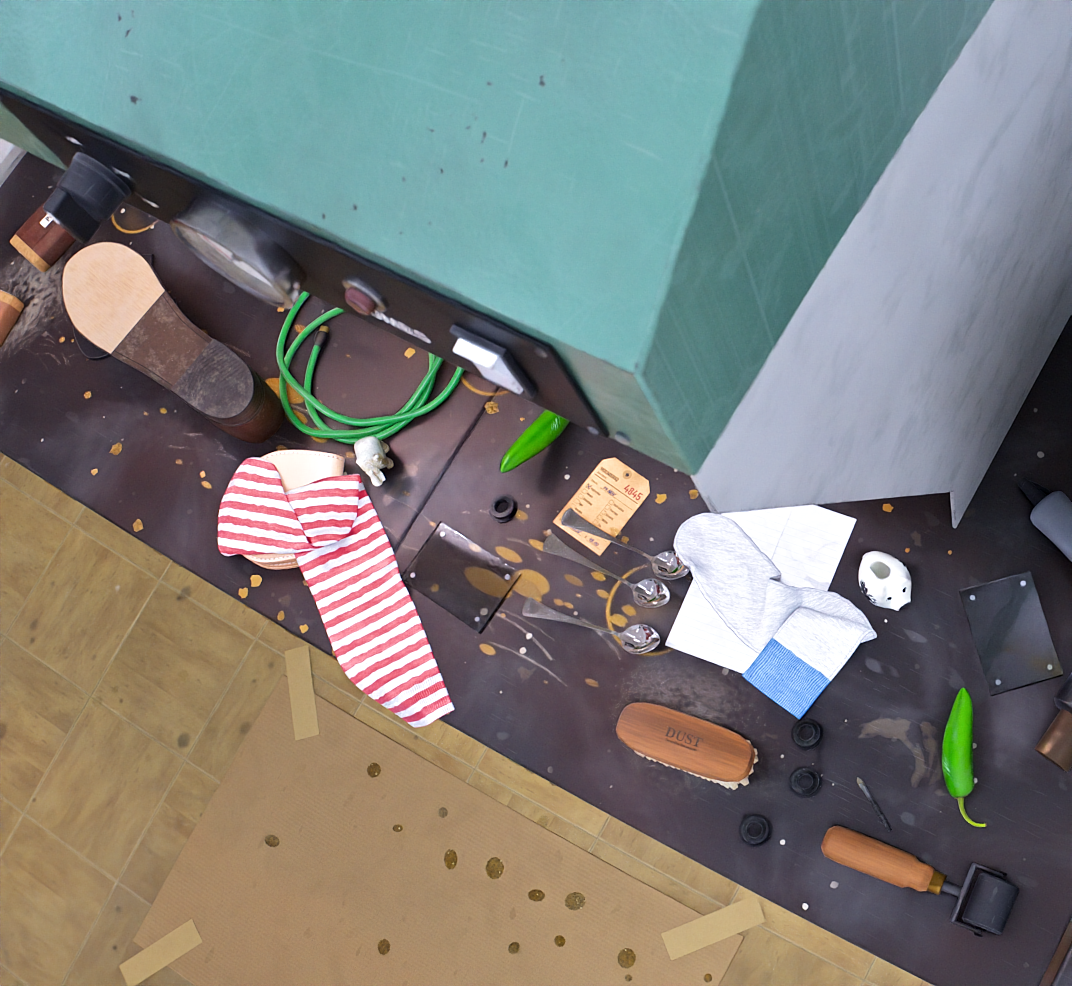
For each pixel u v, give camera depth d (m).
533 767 1.227
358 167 0.513
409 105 0.499
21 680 2.153
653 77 0.471
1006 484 1.317
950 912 1.193
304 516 1.271
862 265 0.696
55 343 1.362
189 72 0.523
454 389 1.345
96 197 0.591
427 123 0.499
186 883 2.050
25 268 1.392
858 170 0.621
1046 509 1.273
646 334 0.499
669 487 1.313
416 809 2.097
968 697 1.210
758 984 2.028
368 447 1.273
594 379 0.536
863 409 0.819
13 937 2.016
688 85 0.468
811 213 0.591
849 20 0.531
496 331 0.528
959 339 0.970
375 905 2.048
